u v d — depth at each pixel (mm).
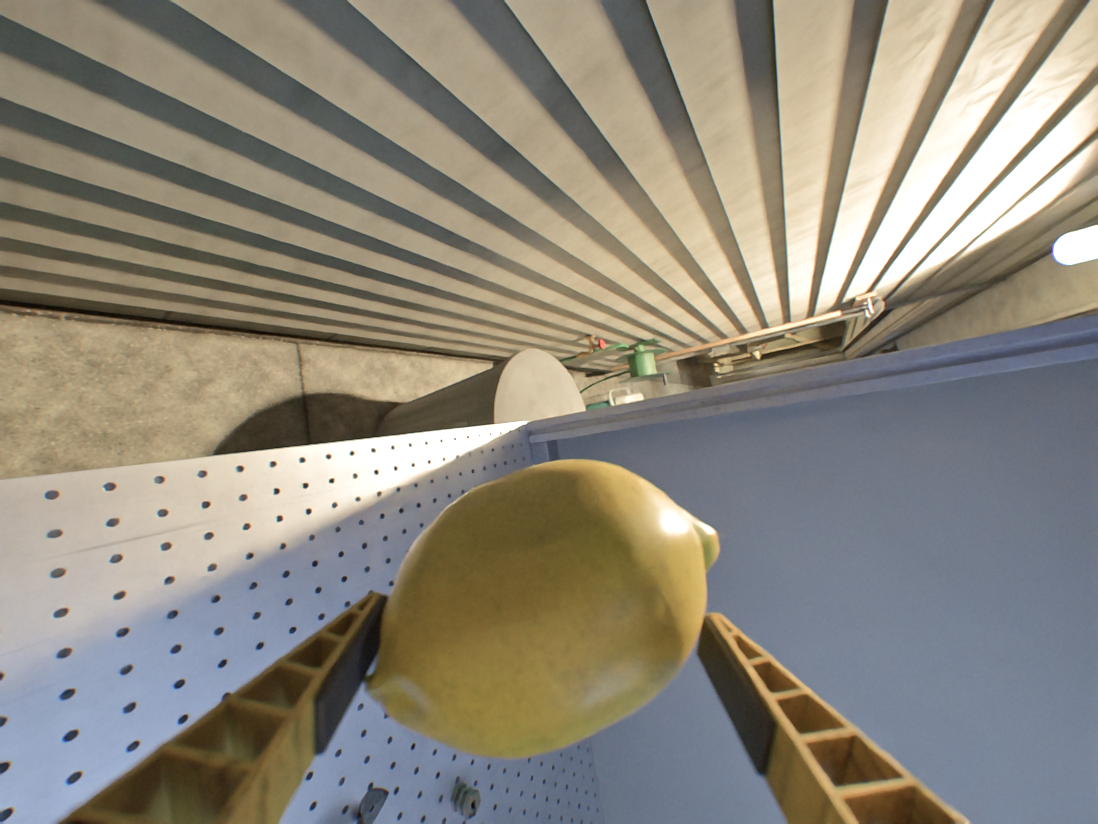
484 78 460
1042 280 1684
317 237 719
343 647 85
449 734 79
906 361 405
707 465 557
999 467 398
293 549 353
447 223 735
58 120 434
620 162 656
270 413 1149
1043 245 1552
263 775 61
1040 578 386
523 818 525
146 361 946
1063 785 382
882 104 607
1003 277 1950
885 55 515
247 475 334
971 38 517
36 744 227
